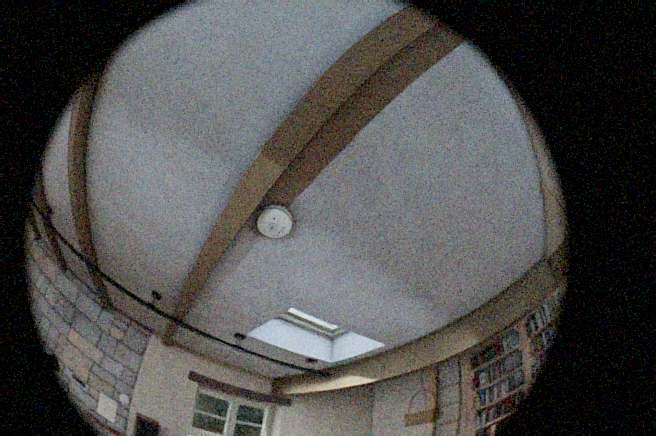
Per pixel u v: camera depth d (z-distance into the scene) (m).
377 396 3.036
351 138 0.481
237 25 0.271
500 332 0.764
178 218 0.726
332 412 2.537
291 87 0.404
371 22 0.240
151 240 0.833
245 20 0.260
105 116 0.407
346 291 0.919
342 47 0.312
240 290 1.005
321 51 0.327
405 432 2.113
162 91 0.392
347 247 0.740
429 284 0.837
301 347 1.597
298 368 1.523
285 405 2.262
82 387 0.884
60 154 0.463
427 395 2.292
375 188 0.571
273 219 0.635
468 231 0.612
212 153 0.542
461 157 0.443
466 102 0.323
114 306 1.697
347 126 0.460
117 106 0.393
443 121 0.389
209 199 0.657
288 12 0.245
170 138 0.505
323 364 1.736
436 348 1.084
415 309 0.986
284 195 0.625
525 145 0.308
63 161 0.499
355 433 2.460
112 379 1.239
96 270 0.951
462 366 2.092
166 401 1.508
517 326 1.408
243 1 0.207
